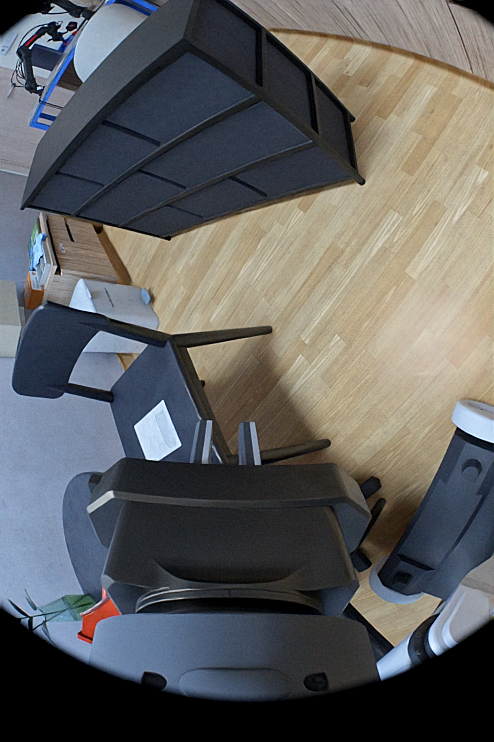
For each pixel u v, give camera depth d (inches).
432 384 33.42
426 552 24.32
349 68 40.95
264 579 3.16
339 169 36.97
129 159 33.93
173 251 62.74
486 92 27.98
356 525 4.82
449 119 31.99
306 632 2.08
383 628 30.59
